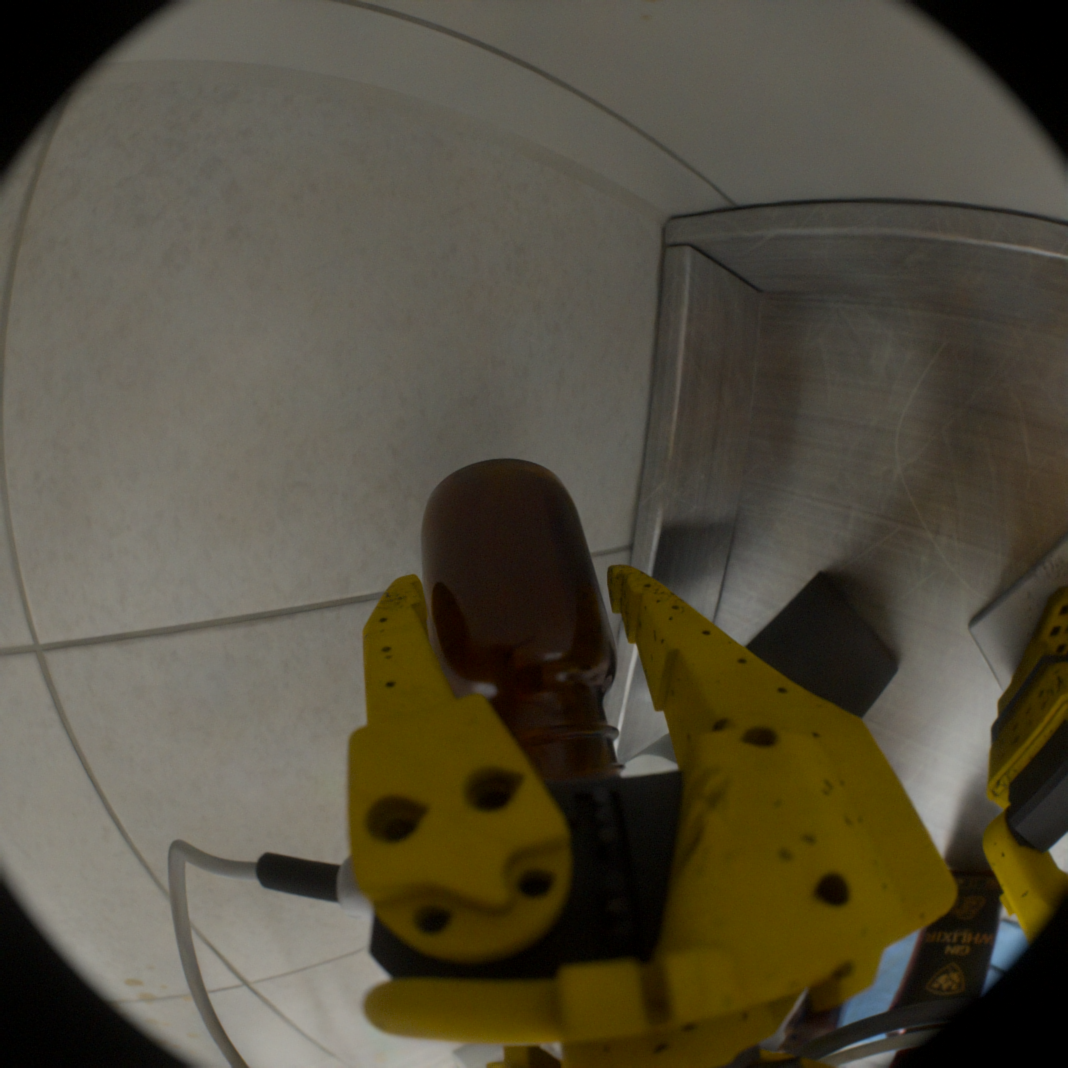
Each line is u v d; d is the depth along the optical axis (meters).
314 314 0.123
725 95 0.095
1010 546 0.158
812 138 0.103
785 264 0.195
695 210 0.190
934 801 0.183
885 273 0.163
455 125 0.127
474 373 0.166
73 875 0.085
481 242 0.151
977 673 0.172
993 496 0.164
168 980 0.111
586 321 0.193
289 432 0.129
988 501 0.167
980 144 0.061
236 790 0.138
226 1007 0.137
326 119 0.101
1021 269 0.094
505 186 0.149
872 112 0.076
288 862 0.051
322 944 0.180
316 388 0.131
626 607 0.106
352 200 0.118
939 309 0.171
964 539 0.179
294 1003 0.173
